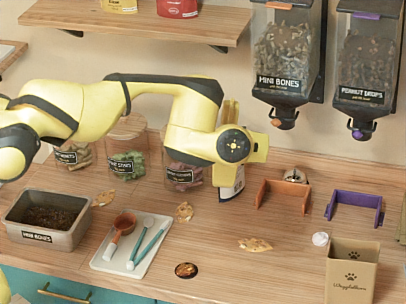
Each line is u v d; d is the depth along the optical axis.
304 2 1.779
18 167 1.399
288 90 1.913
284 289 1.936
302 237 2.094
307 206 2.194
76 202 2.144
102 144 2.466
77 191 2.270
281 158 2.320
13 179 1.414
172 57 2.248
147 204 2.218
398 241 2.069
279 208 2.196
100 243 2.084
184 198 2.238
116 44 2.276
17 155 1.388
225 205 2.210
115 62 2.312
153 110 2.372
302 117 2.240
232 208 2.199
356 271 1.811
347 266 1.808
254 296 1.918
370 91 1.851
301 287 1.940
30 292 2.145
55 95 1.439
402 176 2.236
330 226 2.129
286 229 2.122
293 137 2.286
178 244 2.078
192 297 1.922
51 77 2.411
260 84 1.925
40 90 1.431
